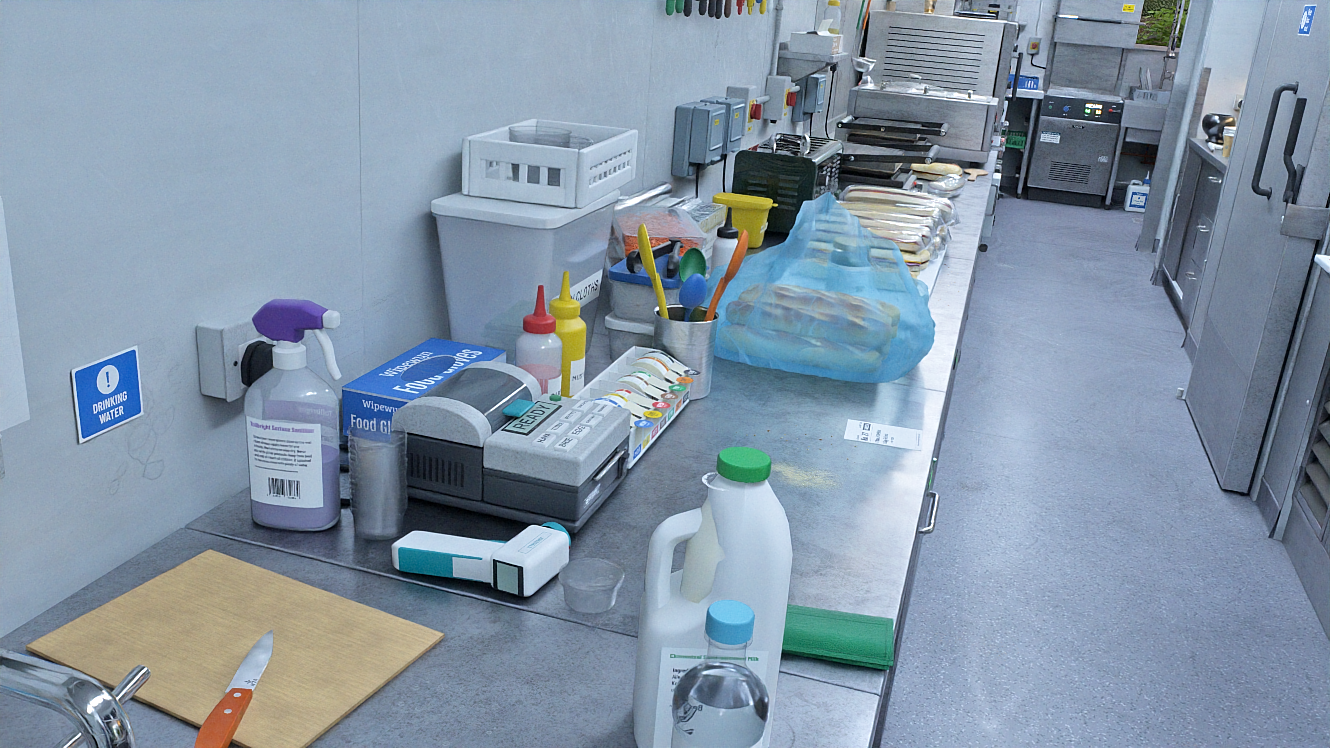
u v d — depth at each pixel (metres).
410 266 1.604
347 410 1.434
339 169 1.388
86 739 0.517
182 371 1.171
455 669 0.984
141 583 1.074
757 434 1.562
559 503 1.221
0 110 0.901
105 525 1.099
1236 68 6.221
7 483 0.973
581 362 1.508
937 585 3.015
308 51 1.285
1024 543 3.294
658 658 0.848
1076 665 2.691
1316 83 3.443
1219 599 3.057
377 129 1.457
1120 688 2.611
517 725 0.917
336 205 1.396
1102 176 9.168
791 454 1.504
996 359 5.019
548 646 1.029
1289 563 3.298
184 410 1.184
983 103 4.286
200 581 1.078
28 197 0.943
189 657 0.961
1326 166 3.373
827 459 1.497
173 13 1.069
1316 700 2.620
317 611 1.045
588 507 1.250
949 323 2.189
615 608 1.101
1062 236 7.973
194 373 1.190
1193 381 4.534
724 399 1.685
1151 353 5.307
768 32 3.589
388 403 1.412
